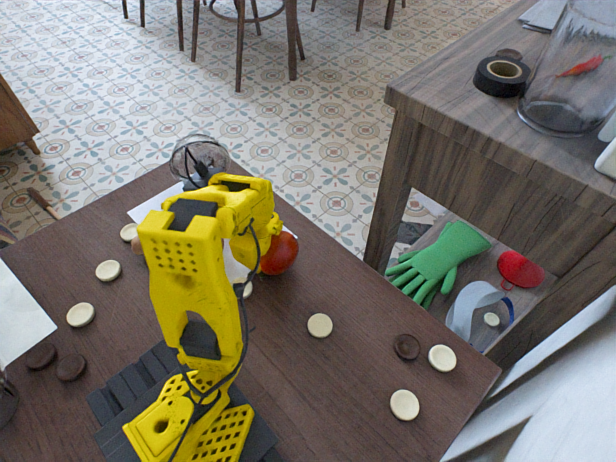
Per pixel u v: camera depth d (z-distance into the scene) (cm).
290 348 50.7
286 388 47.6
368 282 56.8
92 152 157.9
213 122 170.6
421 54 207.0
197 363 35.4
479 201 51.3
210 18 231.2
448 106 46.4
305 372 48.8
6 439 44.3
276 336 51.7
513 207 48.1
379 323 52.9
